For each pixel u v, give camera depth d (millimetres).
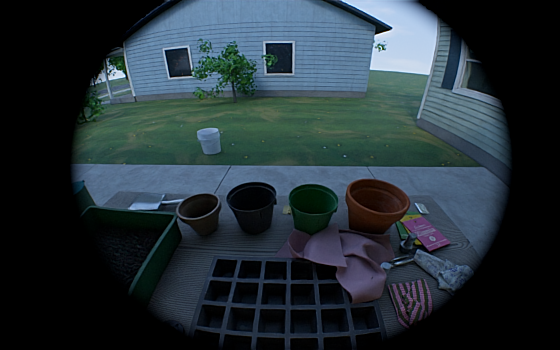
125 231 491
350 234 457
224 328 270
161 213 464
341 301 331
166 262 413
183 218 441
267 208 466
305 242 472
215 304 308
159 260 385
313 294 341
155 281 363
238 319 321
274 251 470
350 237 450
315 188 549
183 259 437
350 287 327
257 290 364
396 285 376
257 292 368
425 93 3886
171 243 438
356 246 408
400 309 319
